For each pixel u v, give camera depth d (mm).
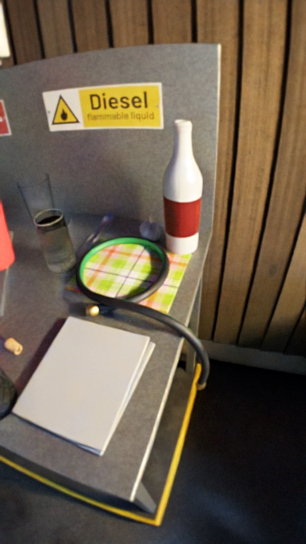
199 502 892
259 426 1097
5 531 790
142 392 424
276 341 1130
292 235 813
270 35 499
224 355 1320
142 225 693
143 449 358
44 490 931
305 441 1018
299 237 802
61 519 849
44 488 937
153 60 509
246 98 608
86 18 569
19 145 731
